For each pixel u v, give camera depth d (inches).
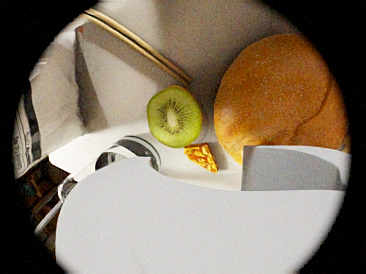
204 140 6.62
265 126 3.79
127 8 4.46
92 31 5.06
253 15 3.93
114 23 4.64
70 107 5.98
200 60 5.00
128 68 5.63
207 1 3.98
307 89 3.08
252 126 3.87
